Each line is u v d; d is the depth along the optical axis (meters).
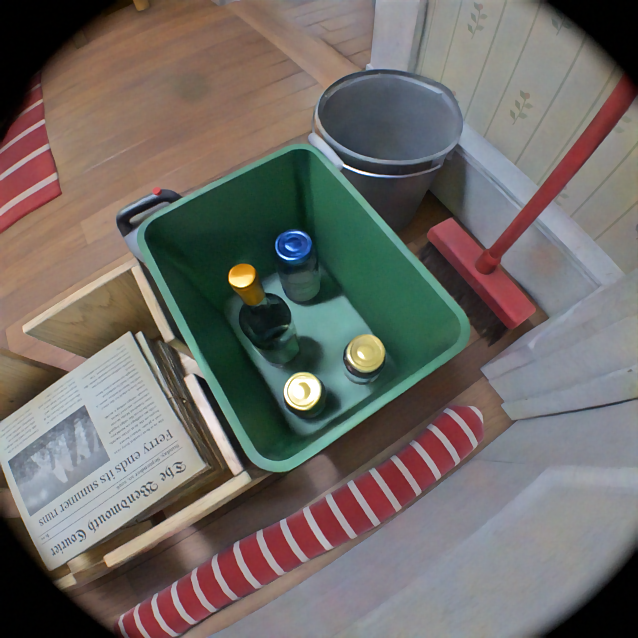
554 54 0.384
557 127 0.449
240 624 0.445
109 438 0.437
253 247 0.593
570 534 0.229
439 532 0.369
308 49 0.979
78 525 0.394
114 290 0.443
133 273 0.426
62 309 0.410
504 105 0.503
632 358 0.309
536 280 0.633
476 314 0.658
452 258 0.591
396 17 0.552
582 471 0.283
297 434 0.575
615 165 0.404
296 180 0.525
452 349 0.365
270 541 0.472
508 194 0.584
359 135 0.691
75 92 0.953
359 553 0.466
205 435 0.492
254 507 0.538
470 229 0.723
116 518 0.400
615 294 0.343
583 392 0.385
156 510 0.453
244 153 0.817
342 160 0.536
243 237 0.559
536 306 0.663
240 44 1.006
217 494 0.332
